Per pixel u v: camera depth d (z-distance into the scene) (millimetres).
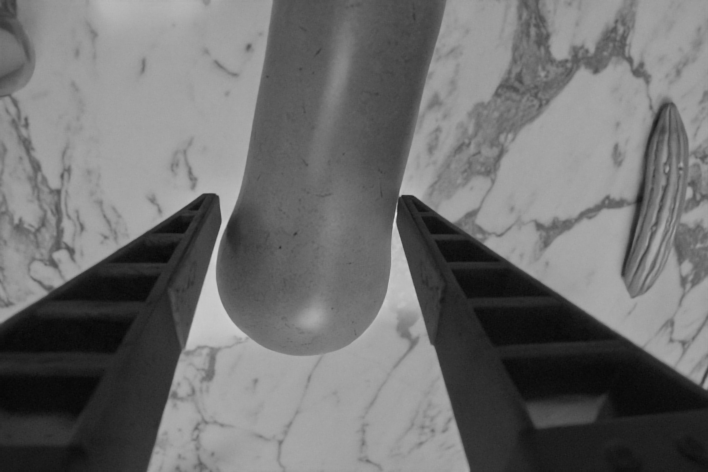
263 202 119
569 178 385
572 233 411
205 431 469
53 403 70
